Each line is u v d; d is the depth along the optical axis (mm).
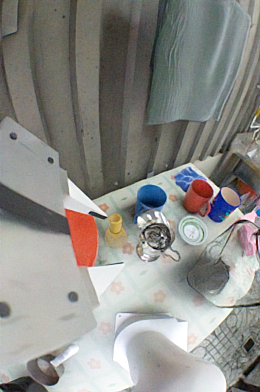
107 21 139
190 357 76
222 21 100
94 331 238
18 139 76
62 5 76
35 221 59
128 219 430
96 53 179
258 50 265
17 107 179
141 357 103
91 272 95
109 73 240
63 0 67
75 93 231
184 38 133
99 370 172
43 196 79
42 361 156
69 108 259
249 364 437
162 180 544
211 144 675
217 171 975
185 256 372
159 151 501
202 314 272
